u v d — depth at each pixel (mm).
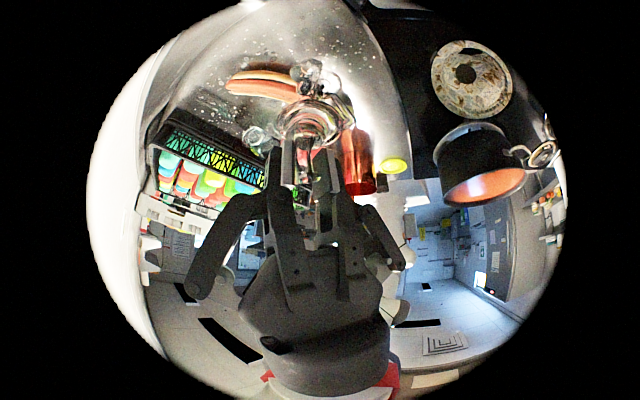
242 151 339
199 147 259
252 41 90
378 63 136
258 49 108
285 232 67
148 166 344
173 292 1573
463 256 3642
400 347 1054
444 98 169
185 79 114
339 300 68
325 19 65
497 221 1091
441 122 232
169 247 2205
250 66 137
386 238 100
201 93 163
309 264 71
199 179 431
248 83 147
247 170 374
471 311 1342
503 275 728
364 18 56
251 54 115
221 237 56
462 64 105
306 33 91
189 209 624
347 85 186
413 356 762
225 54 99
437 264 4958
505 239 869
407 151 337
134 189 271
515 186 202
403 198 758
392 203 746
